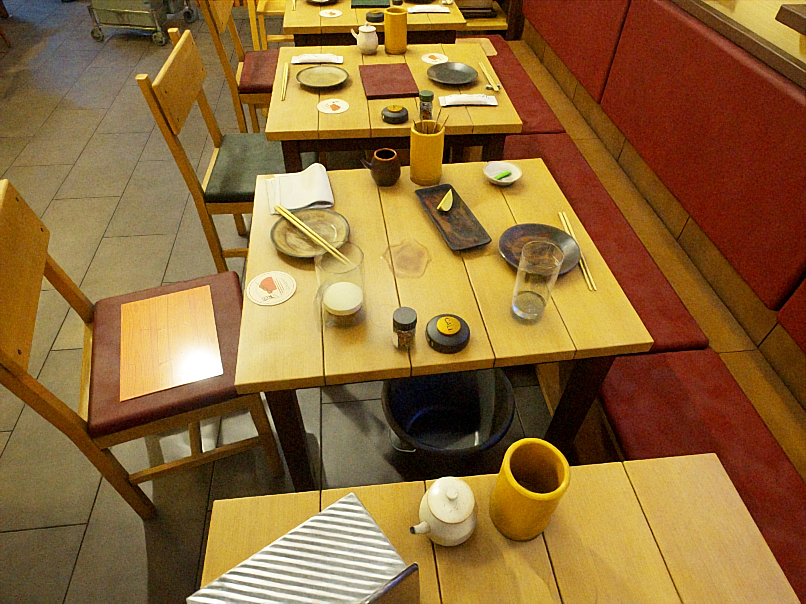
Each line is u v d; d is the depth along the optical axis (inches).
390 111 54.75
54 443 58.33
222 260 70.75
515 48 102.08
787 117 42.00
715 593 23.81
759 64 44.97
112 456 45.04
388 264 39.32
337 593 19.69
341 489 26.96
